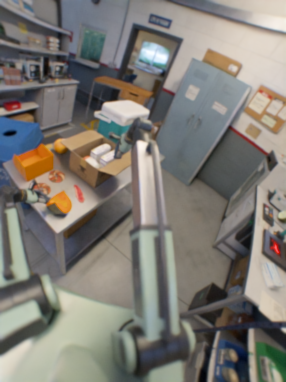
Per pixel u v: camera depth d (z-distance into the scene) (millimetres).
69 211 884
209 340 1362
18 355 331
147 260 382
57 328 388
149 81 6488
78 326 410
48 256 1499
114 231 1947
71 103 2806
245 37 1834
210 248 2201
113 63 3054
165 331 305
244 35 1831
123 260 1740
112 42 2860
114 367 367
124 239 1917
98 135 1248
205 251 2142
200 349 1076
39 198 726
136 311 371
